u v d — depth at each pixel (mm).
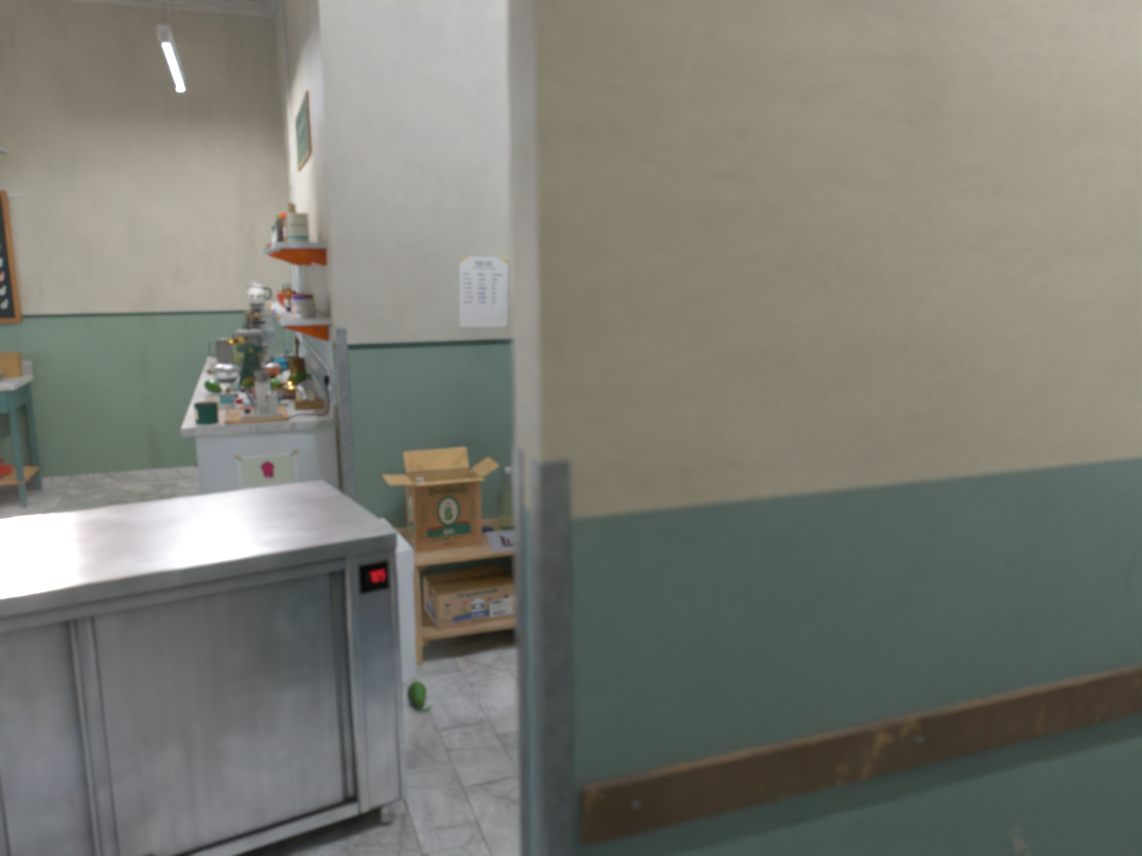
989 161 1324
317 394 4608
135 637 2102
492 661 3555
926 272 1319
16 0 5810
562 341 1140
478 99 3700
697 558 1266
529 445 1202
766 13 1161
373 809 2591
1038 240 1382
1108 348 1472
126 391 6427
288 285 5011
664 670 1279
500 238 3831
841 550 1352
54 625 2030
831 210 1245
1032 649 1530
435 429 3875
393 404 3793
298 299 3790
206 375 5436
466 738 2977
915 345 1334
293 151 5496
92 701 2080
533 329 1150
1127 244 1447
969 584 1454
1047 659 1547
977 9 1271
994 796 1560
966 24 1269
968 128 1301
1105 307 1454
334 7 3453
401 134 3618
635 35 1105
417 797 2648
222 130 6354
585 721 1248
